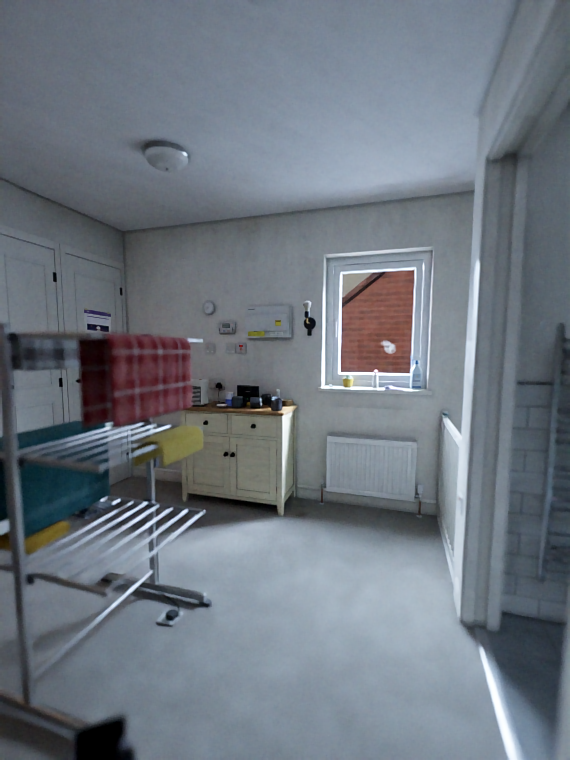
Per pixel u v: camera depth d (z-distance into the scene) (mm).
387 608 1784
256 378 3151
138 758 1125
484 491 1608
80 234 2967
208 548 2321
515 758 1125
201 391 2908
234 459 2860
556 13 852
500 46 1330
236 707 1286
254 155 2076
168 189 2517
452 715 1260
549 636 1612
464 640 1588
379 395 2852
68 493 1531
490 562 1623
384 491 2795
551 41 905
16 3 1170
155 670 1434
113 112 1705
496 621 1633
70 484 1539
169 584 1962
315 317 2946
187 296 3277
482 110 1642
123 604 1807
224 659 1486
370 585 1959
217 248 3146
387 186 2461
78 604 1806
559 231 1552
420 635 1615
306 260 2924
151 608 1779
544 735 1196
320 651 1527
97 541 2402
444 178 2345
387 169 2231
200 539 2432
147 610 1766
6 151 2042
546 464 1576
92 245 3086
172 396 1414
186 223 3188
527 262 1597
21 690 1348
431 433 2763
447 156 2081
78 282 2964
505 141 1336
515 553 1713
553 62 970
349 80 1499
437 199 2601
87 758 801
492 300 1519
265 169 2236
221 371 3246
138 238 3374
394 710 1277
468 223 2557
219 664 1463
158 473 3539
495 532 1599
